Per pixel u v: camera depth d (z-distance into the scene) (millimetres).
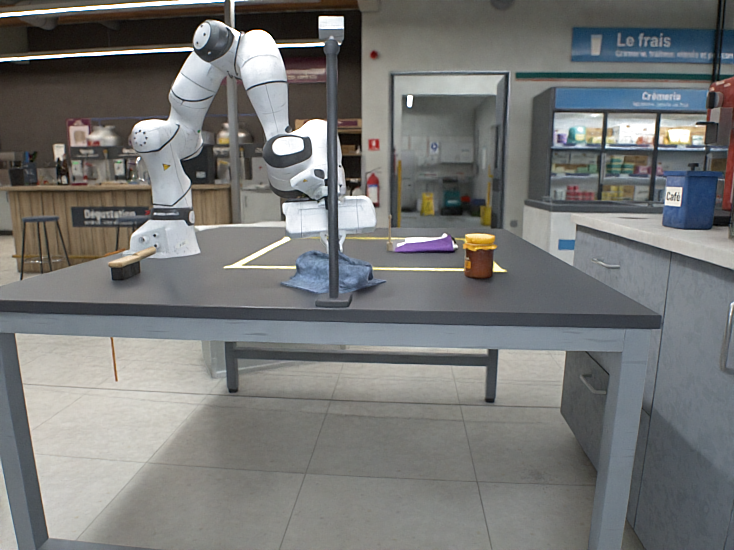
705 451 997
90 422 2102
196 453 1878
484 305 903
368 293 995
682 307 1105
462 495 1631
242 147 8099
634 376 868
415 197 15376
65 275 1173
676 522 1093
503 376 2614
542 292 1003
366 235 1957
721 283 963
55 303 926
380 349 3029
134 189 5133
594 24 6195
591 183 6466
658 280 1218
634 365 864
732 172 1549
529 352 2969
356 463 1820
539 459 1837
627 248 1399
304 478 1727
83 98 8959
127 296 968
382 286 1058
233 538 1429
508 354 2937
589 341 863
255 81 1175
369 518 1521
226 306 898
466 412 2216
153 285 1066
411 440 1981
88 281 1106
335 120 851
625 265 1411
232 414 2194
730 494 909
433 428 2076
